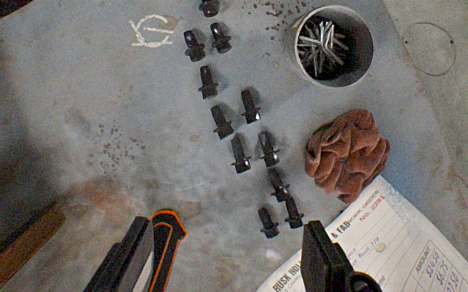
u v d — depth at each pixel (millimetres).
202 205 334
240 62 358
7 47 328
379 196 356
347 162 344
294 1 375
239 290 325
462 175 1282
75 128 327
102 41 344
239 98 353
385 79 376
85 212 316
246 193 342
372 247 346
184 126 343
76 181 320
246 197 341
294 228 322
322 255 101
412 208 359
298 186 349
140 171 331
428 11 1352
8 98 321
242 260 330
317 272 102
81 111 332
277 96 359
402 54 382
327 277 93
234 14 364
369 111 369
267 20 368
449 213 364
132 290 99
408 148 369
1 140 316
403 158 367
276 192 324
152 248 119
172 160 337
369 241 347
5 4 486
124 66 343
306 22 368
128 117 337
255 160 347
